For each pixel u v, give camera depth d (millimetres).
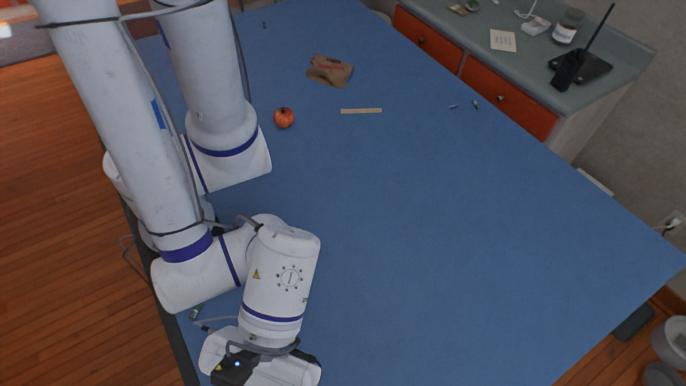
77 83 473
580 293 1012
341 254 1058
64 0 425
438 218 1143
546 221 1150
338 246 1073
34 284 1730
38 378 1499
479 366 892
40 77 2628
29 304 1674
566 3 1587
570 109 1304
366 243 1082
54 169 2140
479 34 1578
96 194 2045
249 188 1187
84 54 452
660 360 1621
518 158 1305
